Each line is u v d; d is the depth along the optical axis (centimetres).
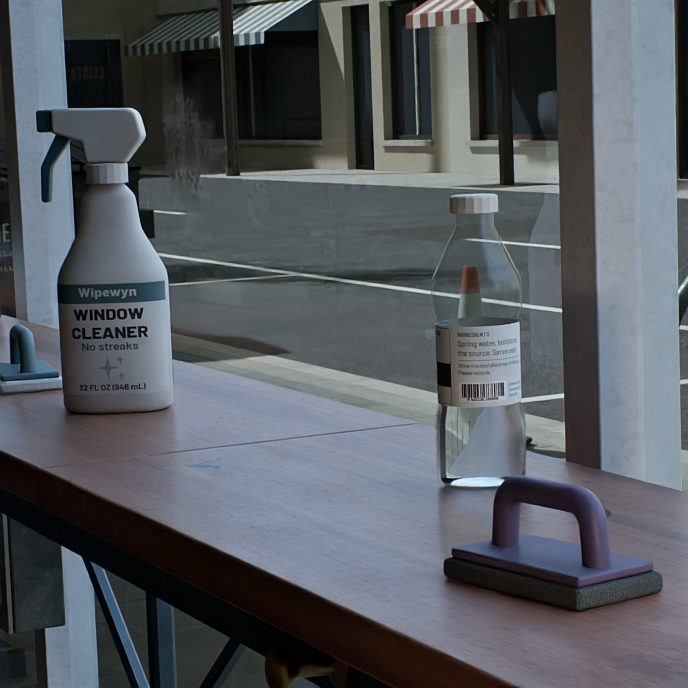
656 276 155.6
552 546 116.4
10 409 190.2
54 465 159.6
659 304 155.9
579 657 100.1
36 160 278.1
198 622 535.0
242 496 144.0
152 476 153.1
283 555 124.9
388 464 154.4
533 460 153.7
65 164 280.0
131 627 532.6
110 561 158.9
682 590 112.6
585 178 153.3
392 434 168.0
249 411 183.4
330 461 156.6
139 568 153.1
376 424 173.4
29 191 278.1
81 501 149.8
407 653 105.1
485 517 133.8
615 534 127.2
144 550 138.8
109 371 184.3
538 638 103.8
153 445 167.1
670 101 154.6
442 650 102.2
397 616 109.2
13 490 164.9
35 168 278.2
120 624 230.9
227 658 200.9
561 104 155.4
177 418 180.9
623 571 110.7
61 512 154.3
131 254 183.8
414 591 114.6
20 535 187.3
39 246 279.4
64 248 281.0
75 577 286.1
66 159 280.0
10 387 200.5
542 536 127.4
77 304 184.0
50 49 277.6
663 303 156.1
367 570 120.1
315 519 135.2
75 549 166.3
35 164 278.1
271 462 157.1
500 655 100.9
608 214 153.1
